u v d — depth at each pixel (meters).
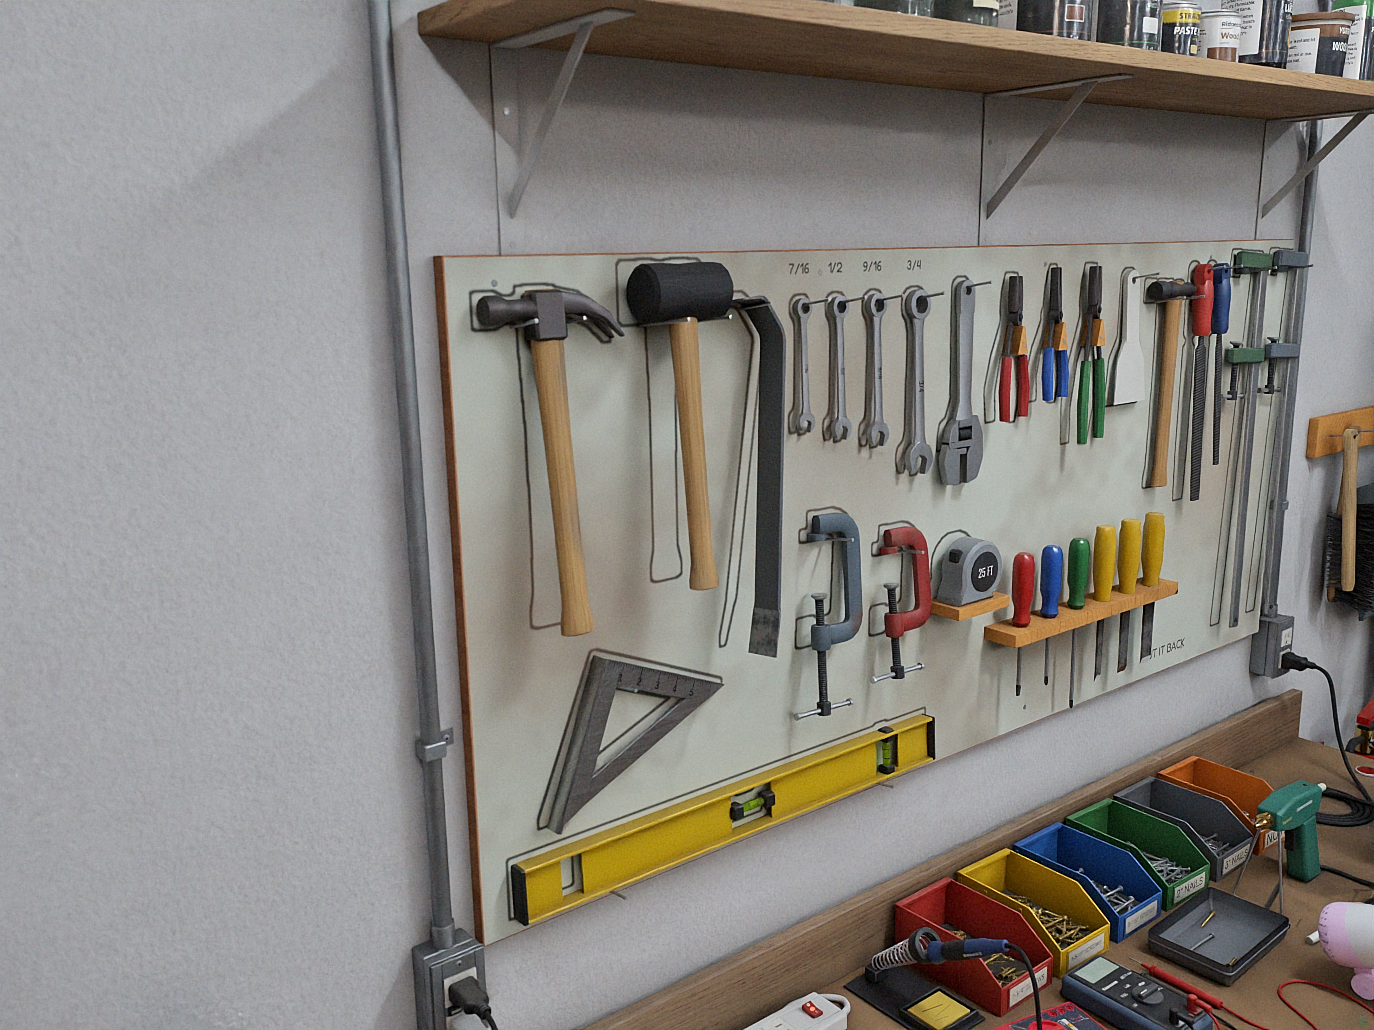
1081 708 1.801
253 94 0.930
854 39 1.057
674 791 1.293
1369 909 1.431
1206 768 1.933
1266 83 1.427
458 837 1.153
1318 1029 1.384
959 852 1.618
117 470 0.912
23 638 0.891
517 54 1.061
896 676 1.432
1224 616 1.991
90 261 0.879
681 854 1.295
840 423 1.338
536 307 1.062
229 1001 1.037
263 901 1.041
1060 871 1.613
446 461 1.079
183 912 0.999
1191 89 1.461
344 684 1.055
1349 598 2.181
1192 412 1.826
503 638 1.127
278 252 0.960
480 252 1.069
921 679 1.525
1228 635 2.010
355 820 1.083
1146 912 1.591
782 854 1.442
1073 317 1.602
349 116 0.978
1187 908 1.598
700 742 1.305
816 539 1.337
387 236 0.995
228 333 0.946
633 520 1.200
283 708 1.024
